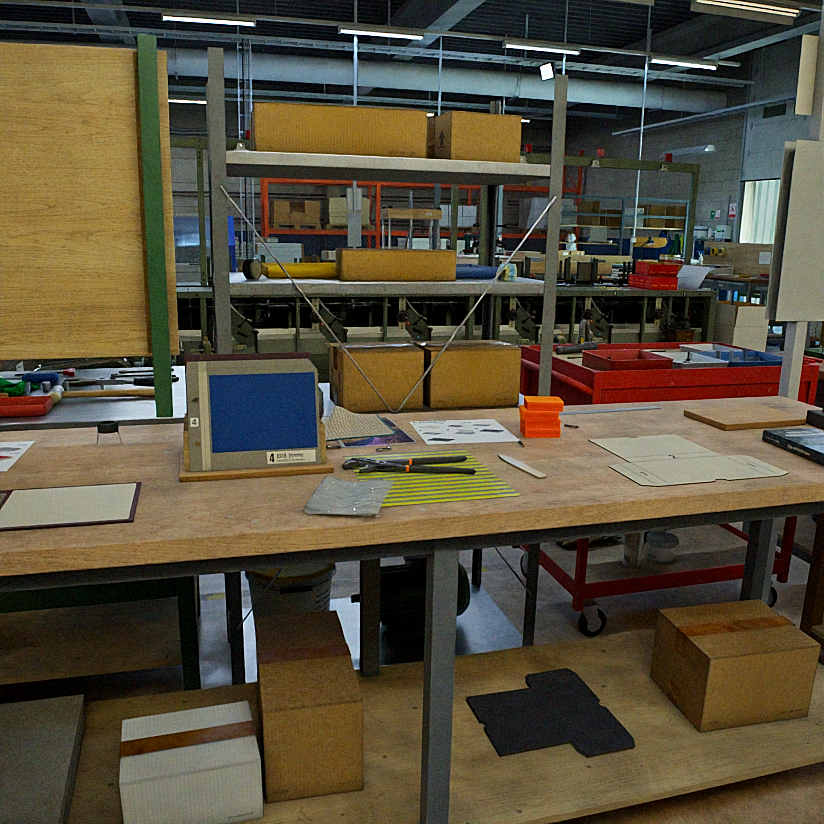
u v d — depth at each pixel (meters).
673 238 16.732
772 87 13.415
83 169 1.690
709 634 1.795
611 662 2.032
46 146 1.659
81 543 1.075
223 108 1.684
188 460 1.368
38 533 1.106
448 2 10.032
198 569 1.171
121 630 2.143
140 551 1.095
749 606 1.935
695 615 1.887
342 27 10.433
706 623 1.847
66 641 2.075
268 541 1.144
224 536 1.124
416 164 1.832
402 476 1.402
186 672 2.018
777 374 2.450
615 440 1.671
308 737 1.483
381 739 1.705
